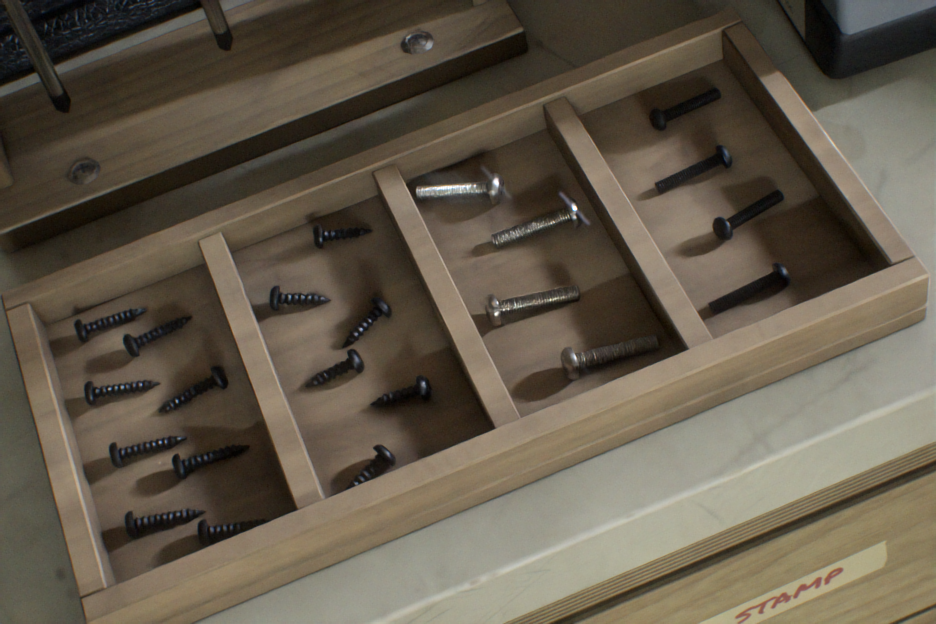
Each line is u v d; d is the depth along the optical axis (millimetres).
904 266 471
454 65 568
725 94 539
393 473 458
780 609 665
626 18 578
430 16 577
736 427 475
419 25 576
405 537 471
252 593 465
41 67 544
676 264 502
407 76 564
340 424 488
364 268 521
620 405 461
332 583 466
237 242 530
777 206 509
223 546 453
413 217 514
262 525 455
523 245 516
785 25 564
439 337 500
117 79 584
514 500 472
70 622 472
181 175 561
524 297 496
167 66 584
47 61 544
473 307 505
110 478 490
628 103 544
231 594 462
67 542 462
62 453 480
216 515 476
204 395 502
